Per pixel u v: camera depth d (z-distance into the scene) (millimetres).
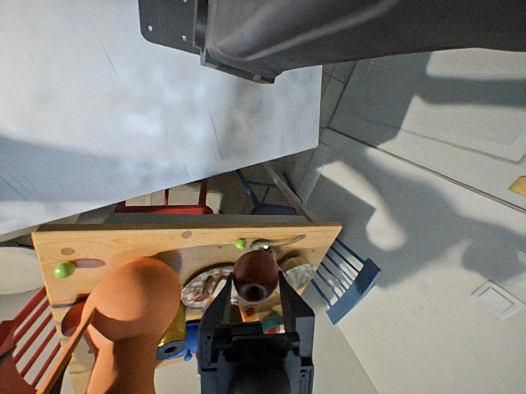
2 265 646
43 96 235
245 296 239
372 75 1053
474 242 644
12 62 213
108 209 443
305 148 426
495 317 589
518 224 555
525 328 540
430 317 728
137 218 463
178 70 271
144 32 232
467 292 647
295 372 168
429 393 709
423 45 50
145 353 290
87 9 214
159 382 684
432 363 710
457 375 649
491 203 605
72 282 383
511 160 597
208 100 305
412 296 785
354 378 884
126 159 304
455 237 687
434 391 697
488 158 636
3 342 306
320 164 1324
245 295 239
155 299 333
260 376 155
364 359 935
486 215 612
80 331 272
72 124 258
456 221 689
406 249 821
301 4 52
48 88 233
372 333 914
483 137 652
